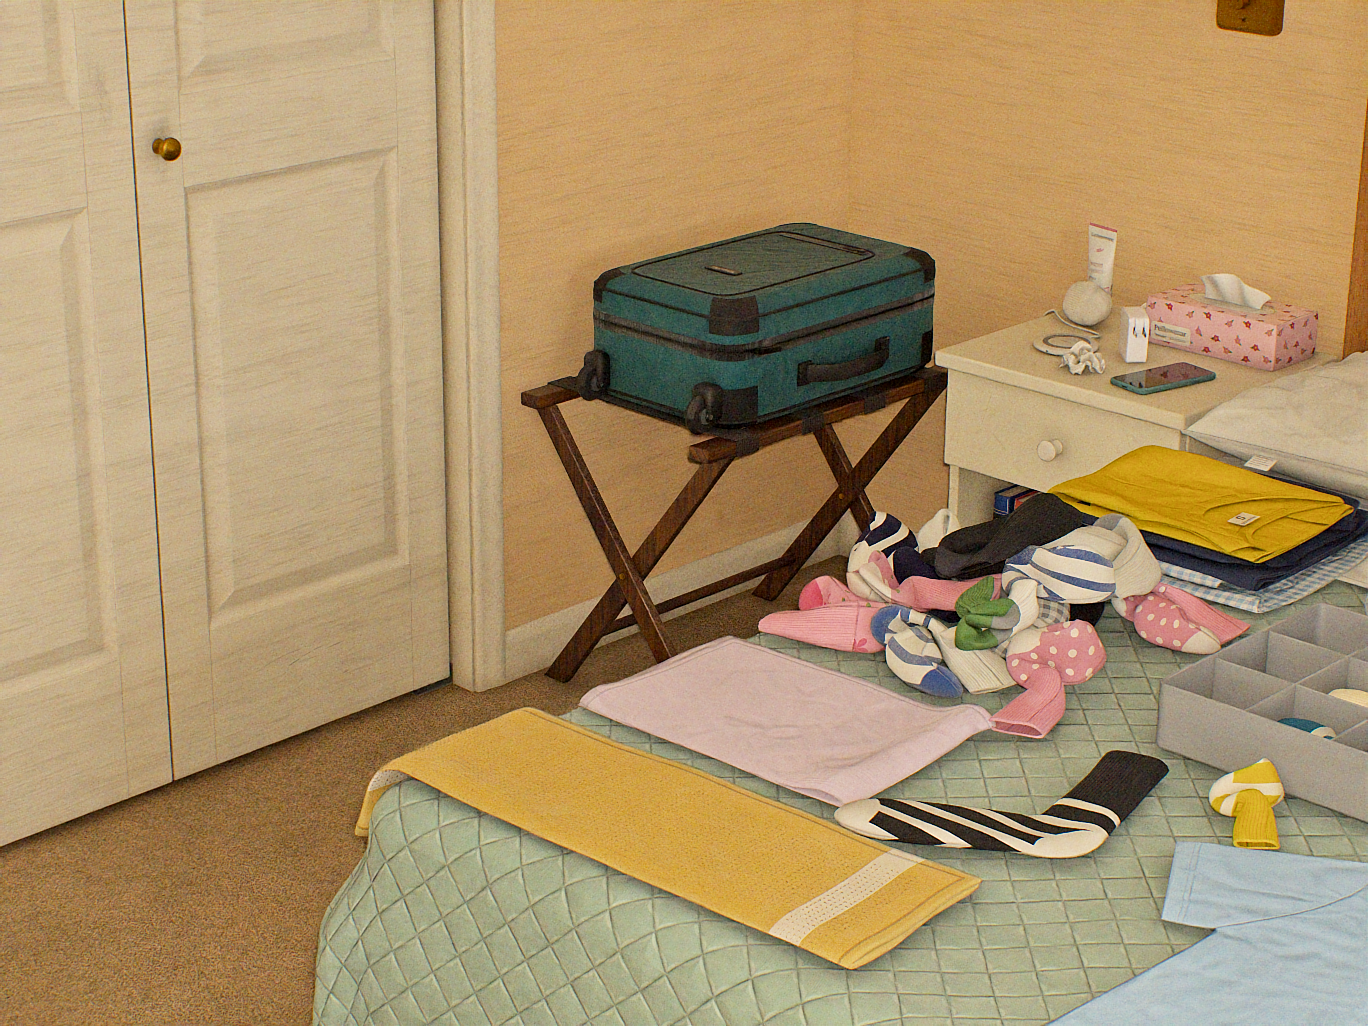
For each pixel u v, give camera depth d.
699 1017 2.434
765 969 2.402
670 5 4.299
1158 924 2.472
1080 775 2.761
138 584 3.873
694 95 4.390
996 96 4.456
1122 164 4.313
